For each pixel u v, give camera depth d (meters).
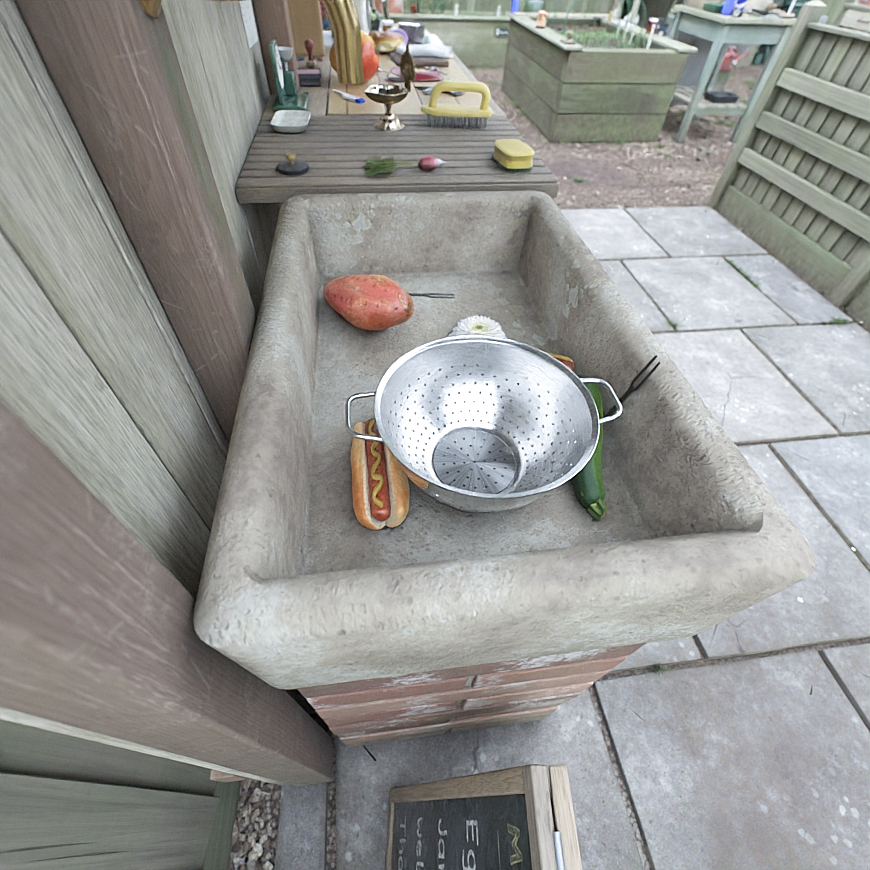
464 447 0.572
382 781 0.932
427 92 1.165
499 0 5.749
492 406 0.591
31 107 0.313
